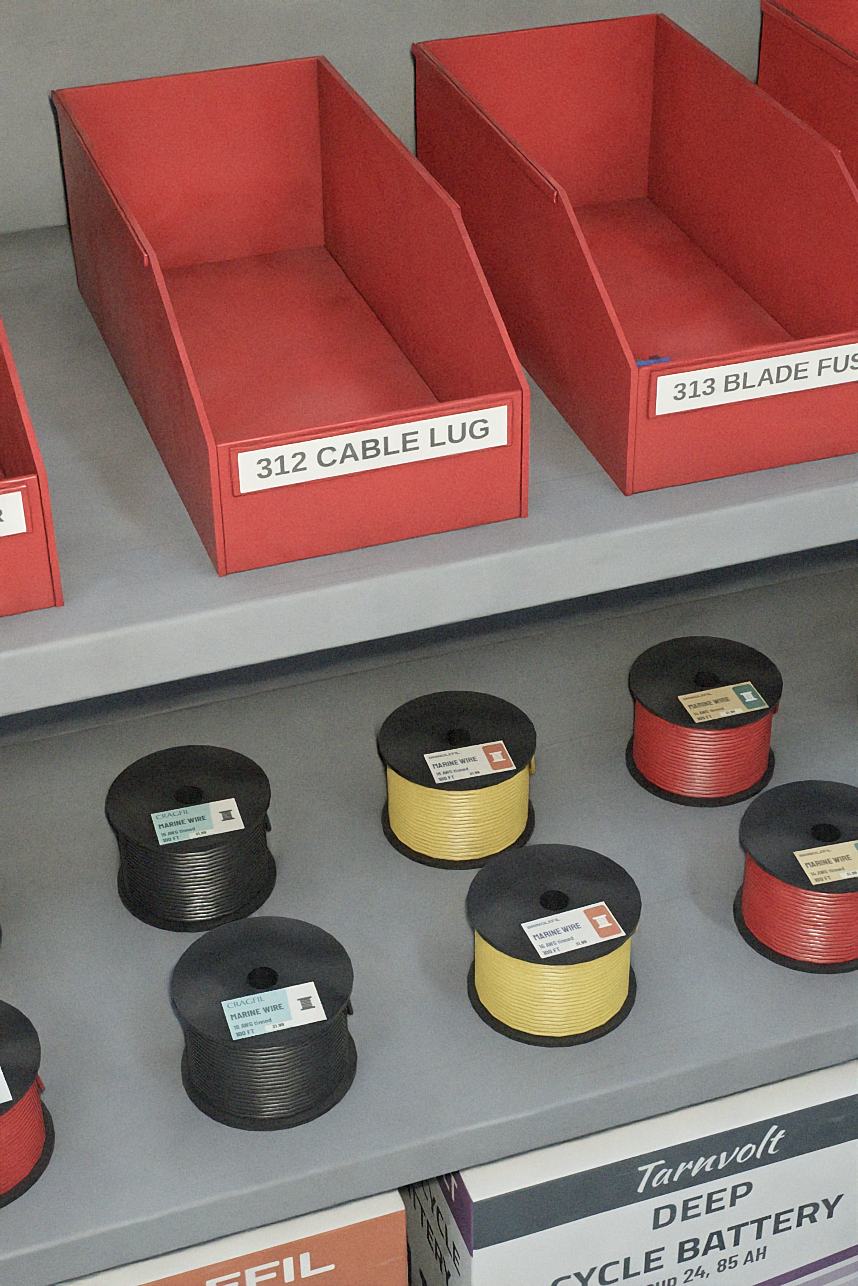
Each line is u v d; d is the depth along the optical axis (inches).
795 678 53.95
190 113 41.20
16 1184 40.46
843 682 53.78
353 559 34.06
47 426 37.79
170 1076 42.87
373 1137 41.49
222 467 32.58
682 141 43.29
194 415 32.89
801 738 51.89
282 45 44.54
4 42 42.55
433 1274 50.54
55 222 45.00
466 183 40.67
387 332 40.36
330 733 52.25
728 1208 48.37
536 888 43.81
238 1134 41.59
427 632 54.46
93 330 40.91
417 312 38.37
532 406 38.21
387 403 38.03
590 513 35.15
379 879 47.76
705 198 42.73
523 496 34.82
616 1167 46.09
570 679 54.01
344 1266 45.34
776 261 40.17
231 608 32.96
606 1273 48.16
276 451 32.64
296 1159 41.05
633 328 40.40
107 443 37.26
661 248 43.38
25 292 42.34
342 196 41.66
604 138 44.53
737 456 35.88
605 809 49.72
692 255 43.08
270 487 32.96
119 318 38.14
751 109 39.96
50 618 32.75
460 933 46.27
